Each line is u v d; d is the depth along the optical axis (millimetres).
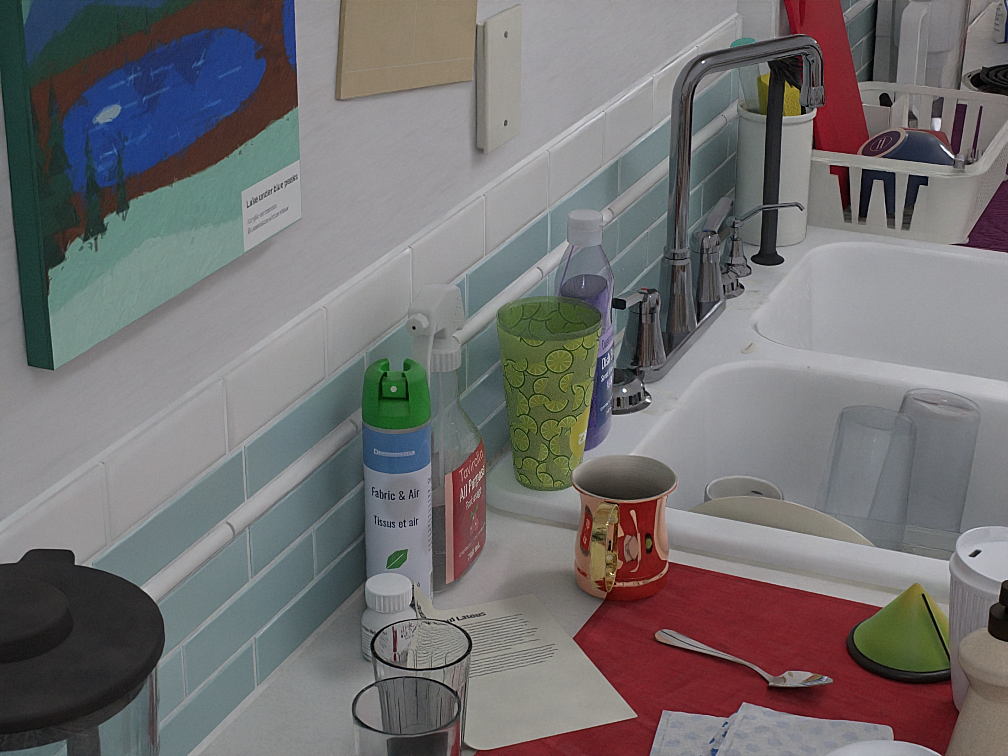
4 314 1222
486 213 1873
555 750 1520
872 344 2562
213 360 1467
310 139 1549
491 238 1889
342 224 1623
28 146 1189
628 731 1545
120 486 1356
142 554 1399
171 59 1310
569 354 1812
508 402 1861
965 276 2489
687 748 1517
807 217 2617
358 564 1734
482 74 1817
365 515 1665
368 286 1662
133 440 1369
